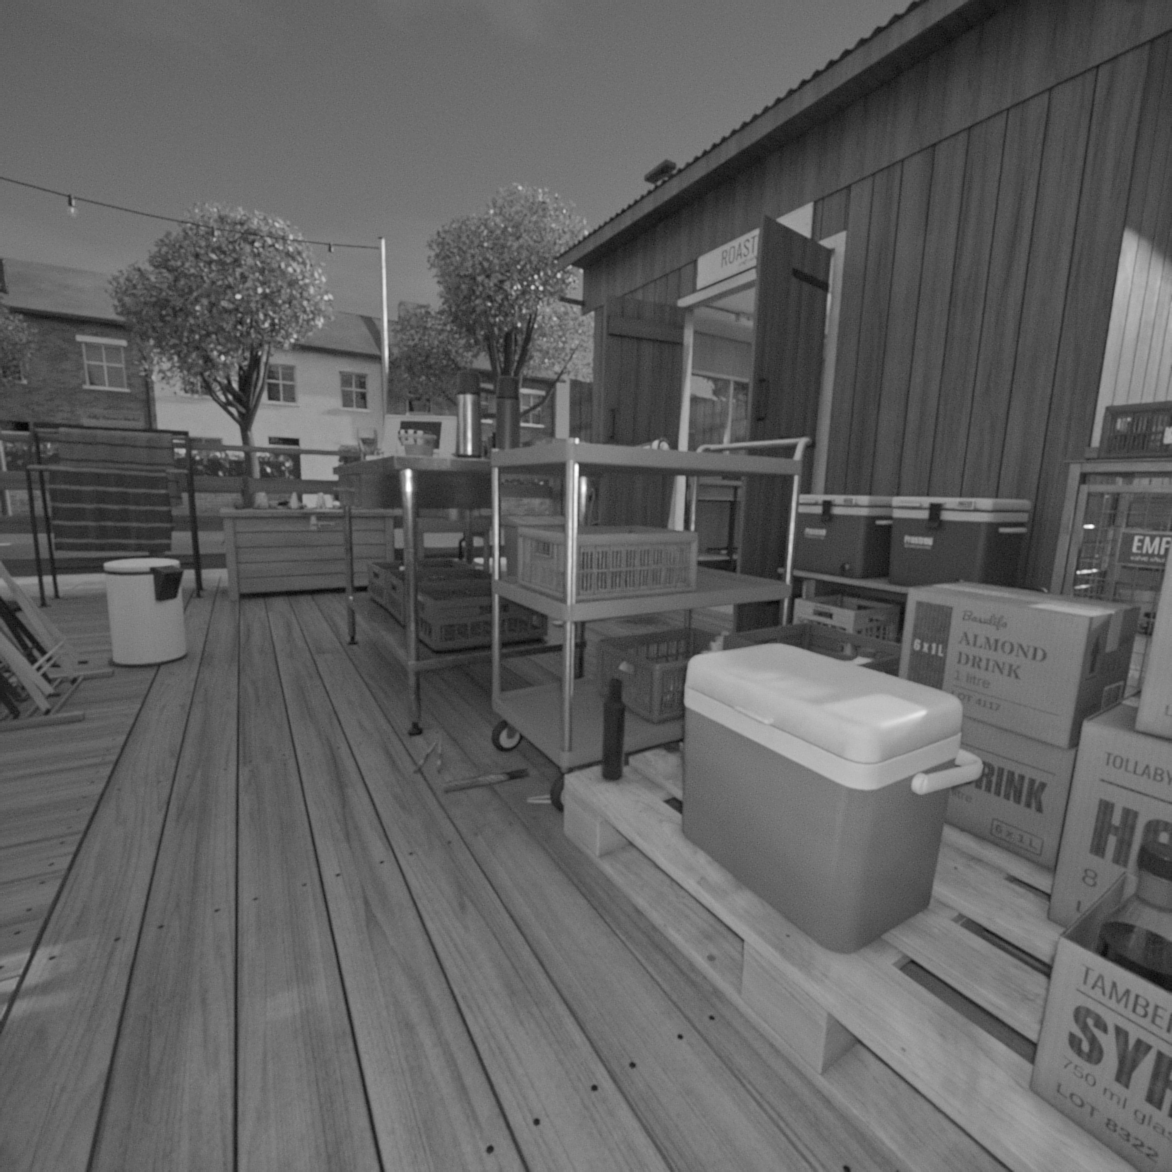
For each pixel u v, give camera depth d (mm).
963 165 2397
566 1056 785
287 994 868
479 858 1206
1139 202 2016
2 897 1050
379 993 876
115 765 1580
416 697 1780
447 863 1187
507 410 1807
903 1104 708
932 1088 615
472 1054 784
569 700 1304
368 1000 863
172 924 1000
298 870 1152
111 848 1203
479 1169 649
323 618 3361
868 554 2521
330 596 4036
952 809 1106
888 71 2593
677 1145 678
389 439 2419
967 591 1132
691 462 1380
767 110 2922
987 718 1039
